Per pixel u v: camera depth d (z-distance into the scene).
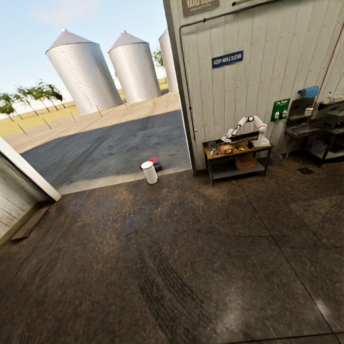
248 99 2.866
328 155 3.121
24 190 3.938
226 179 3.517
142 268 2.248
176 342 1.560
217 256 2.166
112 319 1.826
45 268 2.589
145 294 1.967
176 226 2.735
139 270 2.233
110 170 5.182
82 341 1.719
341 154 3.064
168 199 3.369
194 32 2.234
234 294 1.779
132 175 4.585
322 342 1.372
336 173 2.972
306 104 2.964
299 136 2.989
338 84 2.774
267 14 2.158
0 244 3.257
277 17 2.181
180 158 4.837
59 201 4.242
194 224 2.690
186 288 1.927
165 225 2.804
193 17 2.135
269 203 2.723
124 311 1.866
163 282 2.038
